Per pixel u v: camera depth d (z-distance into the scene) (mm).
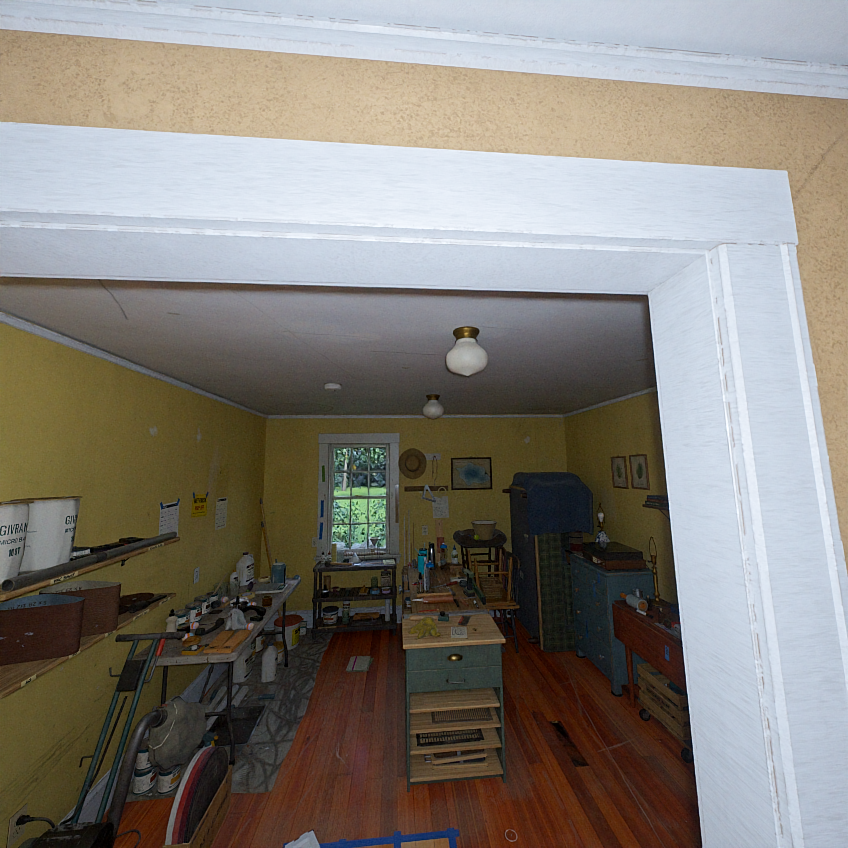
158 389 2441
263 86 517
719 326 529
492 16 528
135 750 1578
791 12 528
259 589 3201
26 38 496
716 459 528
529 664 3343
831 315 550
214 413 3189
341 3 510
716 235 522
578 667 3282
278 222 469
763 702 464
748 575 484
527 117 549
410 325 1689
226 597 2999
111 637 2033
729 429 510
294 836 1818
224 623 2593
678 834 1800
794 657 456
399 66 541
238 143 477
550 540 3673
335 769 2217
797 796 435
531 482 3836
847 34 557
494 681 2151
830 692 454
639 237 513
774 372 506
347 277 597
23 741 1553
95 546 1830
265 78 519
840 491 513
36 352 1615
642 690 2602
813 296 551
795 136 588
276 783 2125
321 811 1948
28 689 1575
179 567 2670
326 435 4483
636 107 568
